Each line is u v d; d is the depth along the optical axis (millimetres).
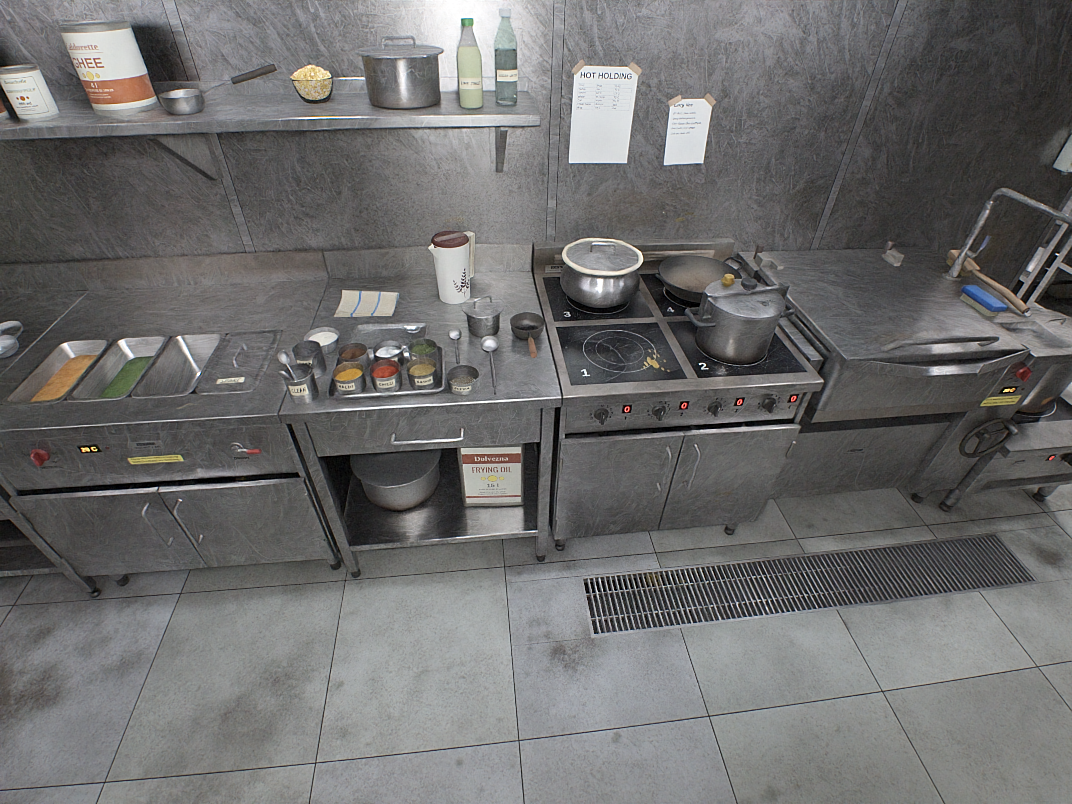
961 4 1660
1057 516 2253
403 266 2011
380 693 1674
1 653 1726
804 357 1675
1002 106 1887
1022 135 1966
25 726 1562
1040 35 1742
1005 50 1763
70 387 1486
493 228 1981
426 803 1453
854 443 1952
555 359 1635
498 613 1889
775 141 1887
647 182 1934
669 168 1910
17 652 1731
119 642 1771
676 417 1656
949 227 2193
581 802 1462
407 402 1468
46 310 1809
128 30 1339
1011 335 1703
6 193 1700
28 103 1321
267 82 1586
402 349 1559
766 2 1607
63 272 1868
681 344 1710
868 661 1772
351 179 1810
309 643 1791
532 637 1825
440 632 1832
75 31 1266
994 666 1758
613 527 1942
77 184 1712
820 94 1799
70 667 1702
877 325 1709
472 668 1740
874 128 1894
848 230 2152
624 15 1592
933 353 1593
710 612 1908
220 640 1789
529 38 1604
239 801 1442
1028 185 2105
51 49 1473
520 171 1859
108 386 1600
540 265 2040
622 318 1825
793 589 1994
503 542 2119
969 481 2110
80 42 1281
